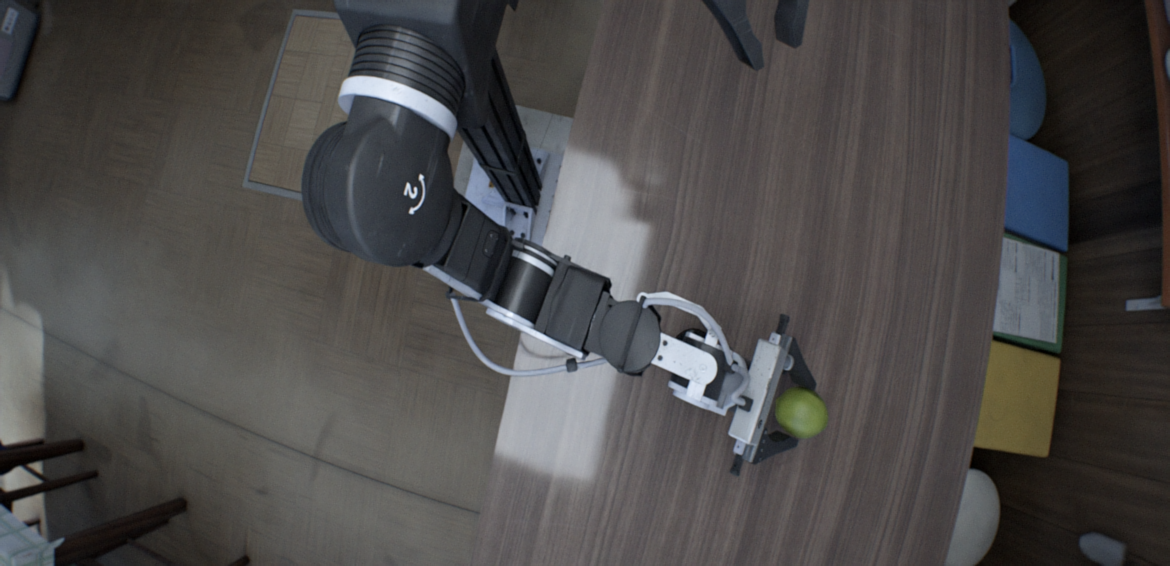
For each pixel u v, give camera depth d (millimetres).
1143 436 788
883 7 787
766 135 764
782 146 763
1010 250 1054
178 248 1574
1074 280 1079
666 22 780
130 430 1514
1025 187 1075
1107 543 817
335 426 1524
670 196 756
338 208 342
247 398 1530
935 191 758
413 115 364
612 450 725
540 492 720
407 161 364
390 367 1541
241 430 1520
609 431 727
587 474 722
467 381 1538
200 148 1606
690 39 778
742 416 479
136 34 1653
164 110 1621
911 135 766
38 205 1592
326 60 1630
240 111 1616
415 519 1501
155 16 1659
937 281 745
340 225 349
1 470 1128
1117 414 872
